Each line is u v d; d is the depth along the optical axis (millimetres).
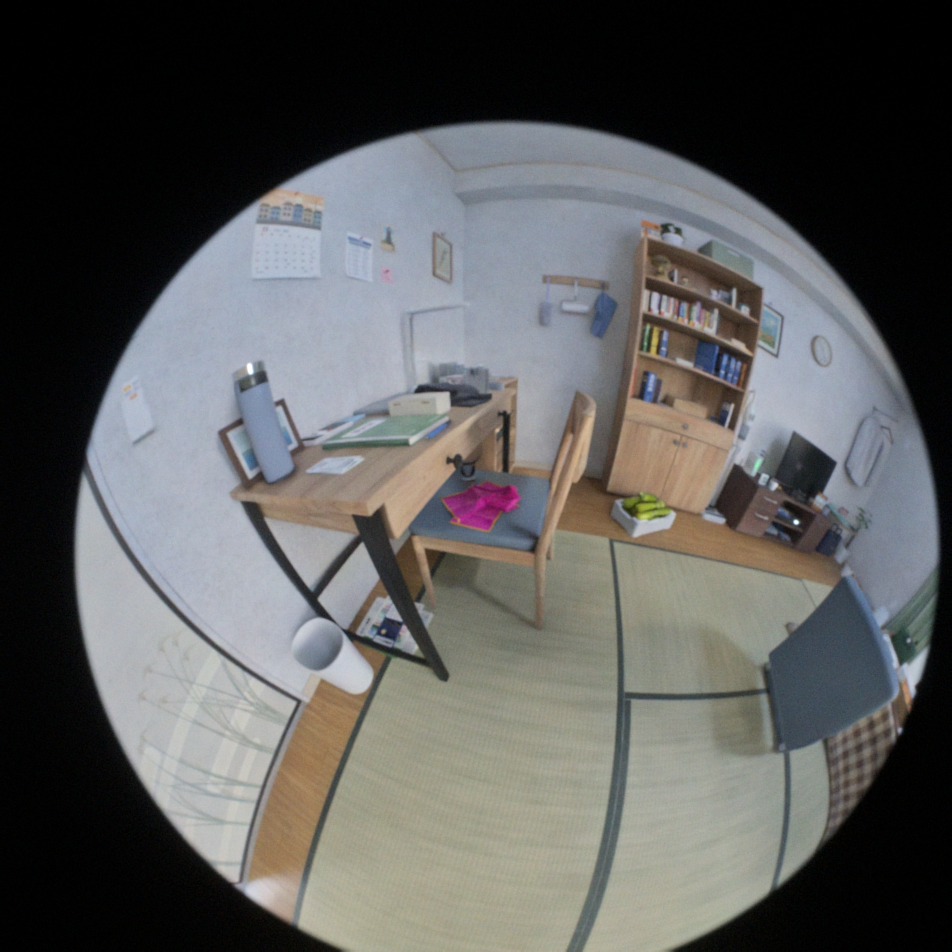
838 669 257
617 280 874
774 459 1263
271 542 478
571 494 1693
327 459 398
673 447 1311
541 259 874
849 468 789
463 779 551
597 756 599
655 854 302
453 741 640
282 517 428
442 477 514
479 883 287
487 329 1293
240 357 253
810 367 616
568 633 940
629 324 1058
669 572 1177
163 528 190
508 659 862
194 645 273
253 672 458
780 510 1292
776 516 1274
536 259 879
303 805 365
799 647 468
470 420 567
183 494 232
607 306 986
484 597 1061
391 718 673
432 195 350
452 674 811
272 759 435
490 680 802
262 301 212
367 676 731
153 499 154
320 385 543
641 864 286
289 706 582
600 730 663
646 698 728
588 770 568
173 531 217
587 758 597
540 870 324
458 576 1142
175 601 221
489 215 639
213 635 323
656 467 1436
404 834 390
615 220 530
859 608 227
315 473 361
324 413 603
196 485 262
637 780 519
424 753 602
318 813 364
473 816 464
